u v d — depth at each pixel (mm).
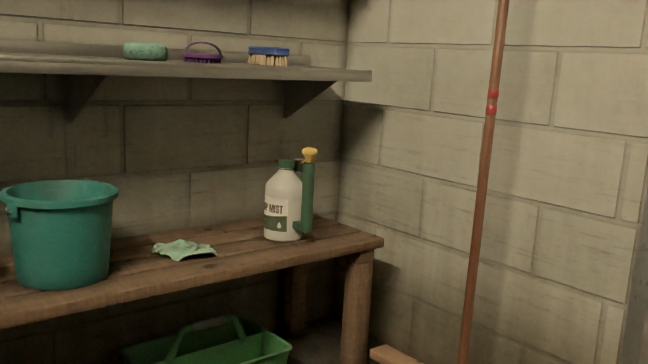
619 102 1481
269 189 1771
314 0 2054
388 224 2096
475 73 1781
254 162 2018
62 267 1341
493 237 1782
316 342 2129
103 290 1366
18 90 1532
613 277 1529
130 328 1842
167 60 1650
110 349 1813
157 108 1771
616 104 1487
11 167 1554
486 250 1805
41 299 1302
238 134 1959
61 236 1323
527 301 1716
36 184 1468
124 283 1412
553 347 1669
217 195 1951
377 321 2179
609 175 1514
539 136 1645
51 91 1581
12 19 1500
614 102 1490
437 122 1900
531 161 1670
